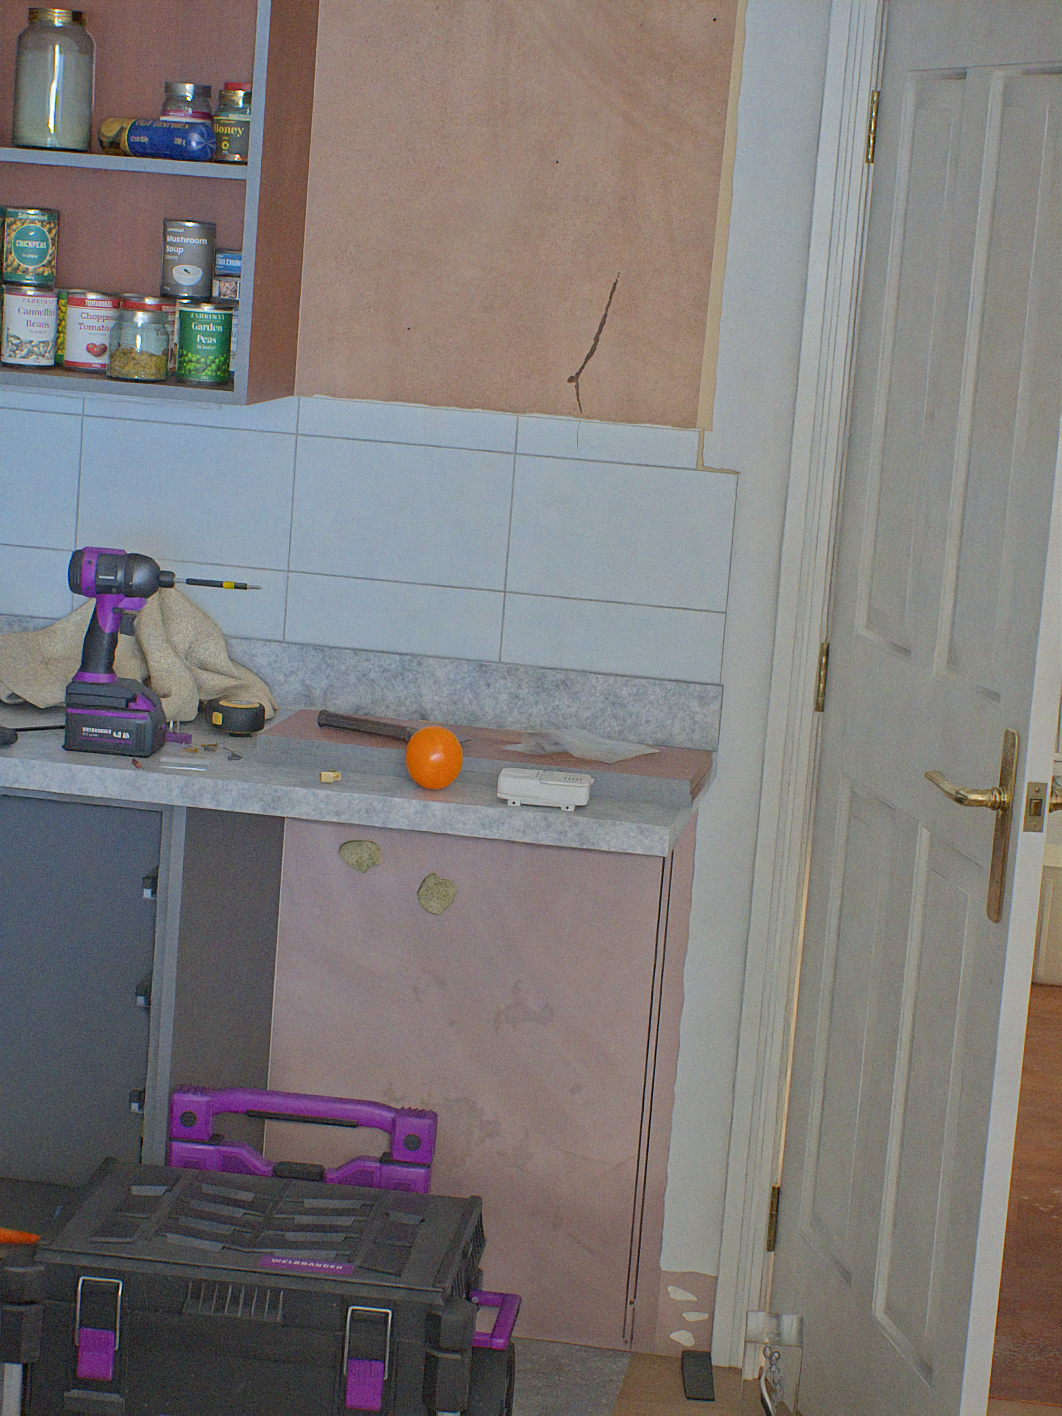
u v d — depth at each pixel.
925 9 4.305
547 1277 4.811
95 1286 3.814
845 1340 4.398
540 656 4.668
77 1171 4.833
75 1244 3.846
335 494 4.681
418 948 4.770
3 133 4.666
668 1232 4.770
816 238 4.510
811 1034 4.608
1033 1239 5.484
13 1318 3.813
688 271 4.565
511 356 4.622
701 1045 4.721
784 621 4.594
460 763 4.169
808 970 4.635
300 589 4.710
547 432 4.620
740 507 4.599
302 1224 3.983
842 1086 4.471
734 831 4.668
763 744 4.643
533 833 4.086
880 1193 4.280
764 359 4.564
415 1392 3.799
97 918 4.771
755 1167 4.719
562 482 4.627
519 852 4.725
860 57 4.469
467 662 4.674
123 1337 3.823
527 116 4.569
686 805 4.190
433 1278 3.823
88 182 4.657
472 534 4.658
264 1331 3.800
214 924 4.392
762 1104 4.704
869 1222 4.320
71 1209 3.957
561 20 4.543
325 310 4.655
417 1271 3.843
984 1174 3.901
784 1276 4.687
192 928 4.272
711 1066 4.723
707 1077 4.727
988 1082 3.898
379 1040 4.800
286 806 4.131
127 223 4.656
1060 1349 4.956
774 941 4.669
